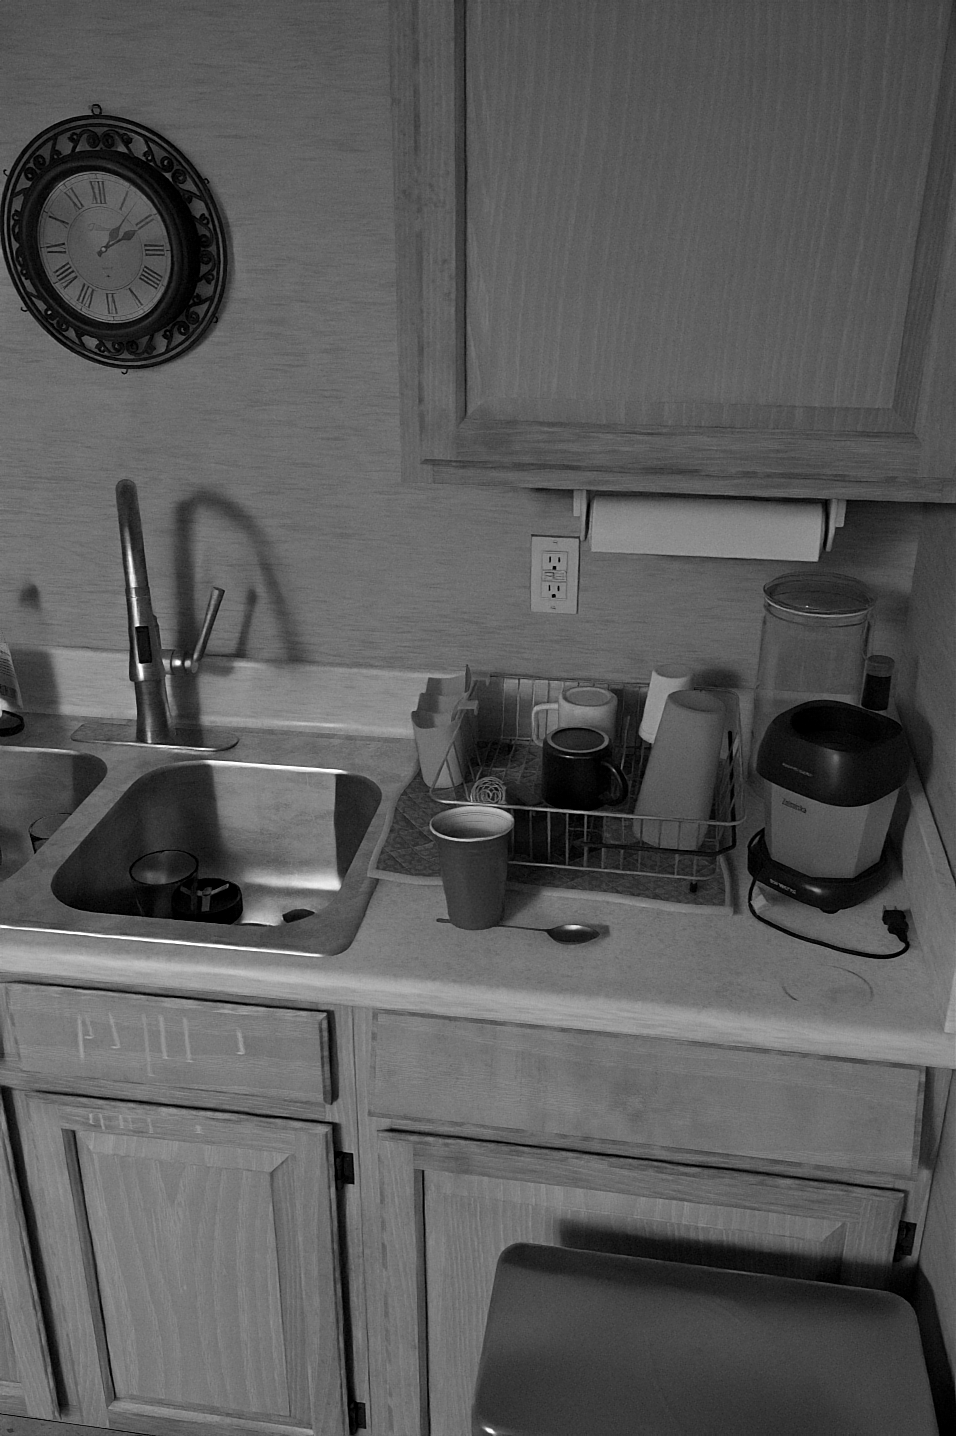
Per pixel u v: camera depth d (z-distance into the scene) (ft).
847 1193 4.596
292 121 5.349
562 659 6.148
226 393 5.872
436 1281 5.133
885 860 5.009
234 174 5.473
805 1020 4.336
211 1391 5.592
